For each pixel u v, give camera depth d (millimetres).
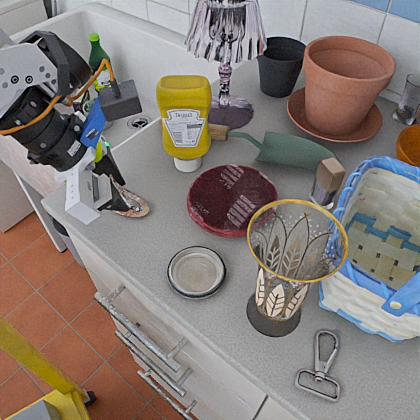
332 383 378
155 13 971
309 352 399
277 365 391
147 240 493
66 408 957
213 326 419
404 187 441
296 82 737
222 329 416
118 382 1206
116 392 1186
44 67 363
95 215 415
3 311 1358
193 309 432
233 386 512
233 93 710
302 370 377
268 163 587
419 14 577
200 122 504
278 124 650
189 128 509
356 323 401
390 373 383
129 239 494
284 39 687
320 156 579
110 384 1202
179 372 730
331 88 541
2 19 1132
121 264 469
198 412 936
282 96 699
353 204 457
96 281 701
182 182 560
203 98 473
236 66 849
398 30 615
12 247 1543
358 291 348
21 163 851
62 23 1037
